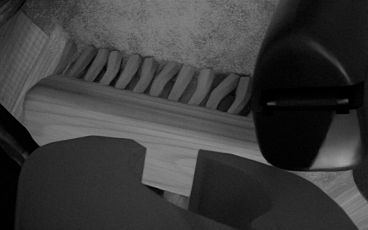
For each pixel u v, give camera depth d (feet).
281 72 0.406
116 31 1.077
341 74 0.392
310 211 0.344
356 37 0.426
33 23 1.147
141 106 0.925
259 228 0.302
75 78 1.009
